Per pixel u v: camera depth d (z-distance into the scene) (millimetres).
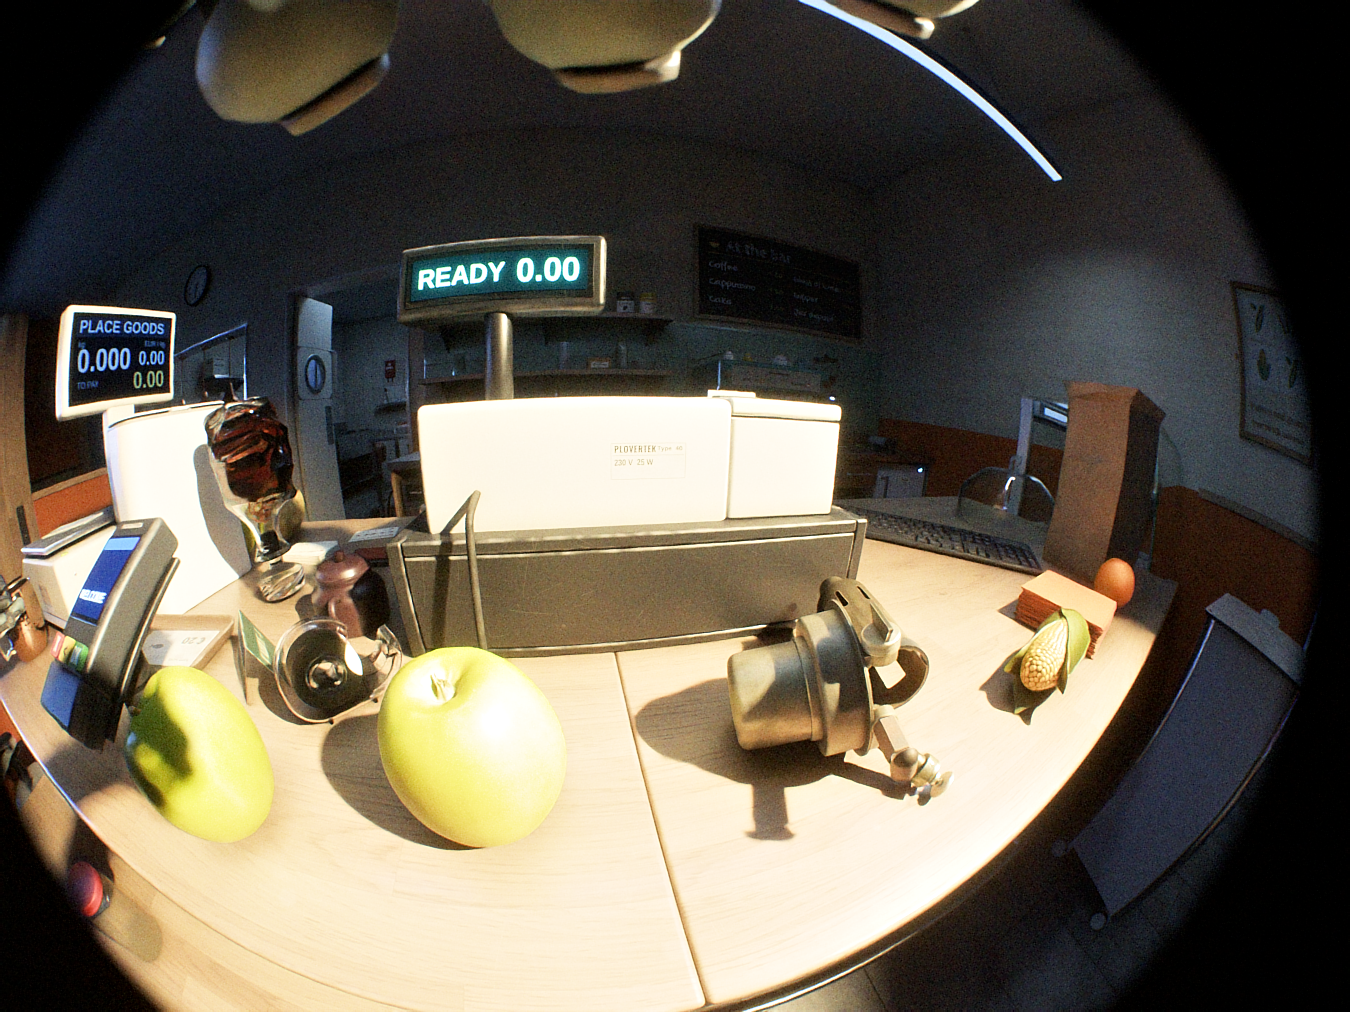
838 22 583
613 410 282
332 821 131
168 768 60
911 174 1644
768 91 1248
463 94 1196
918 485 2231
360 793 155
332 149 1266
